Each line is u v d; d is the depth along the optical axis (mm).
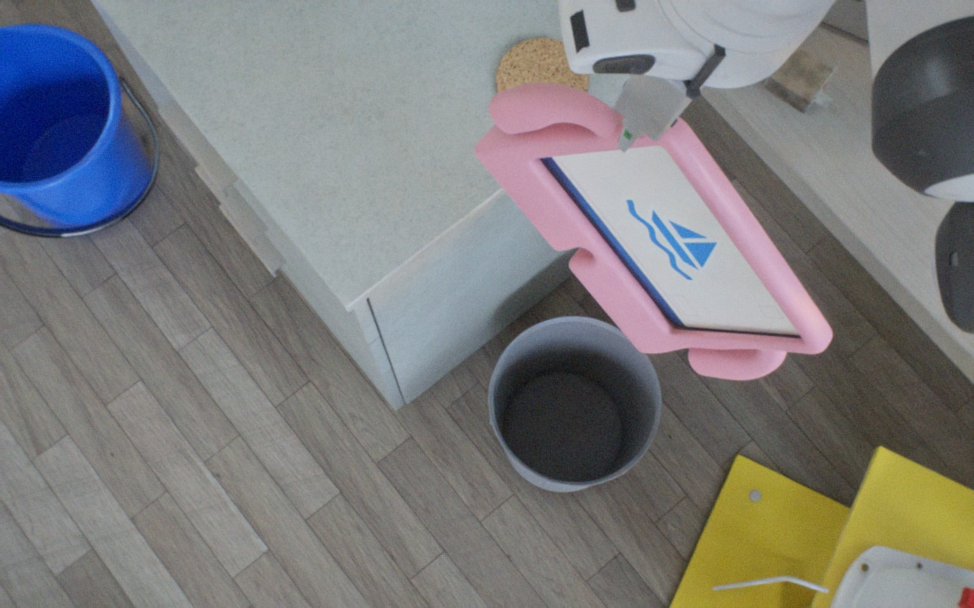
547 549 1785
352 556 1780
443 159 1205
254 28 1245
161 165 1952
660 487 1812
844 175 1150
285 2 1253
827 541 1779
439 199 1193
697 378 1860
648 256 913
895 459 1233
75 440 1826
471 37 1244
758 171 1956
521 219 1358
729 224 788
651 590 1770
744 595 1757
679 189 811
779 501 1795
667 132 751
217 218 1927
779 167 1173
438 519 1797
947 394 1855
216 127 1213
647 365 1596
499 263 1458
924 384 1859
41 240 1915
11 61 1776
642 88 650
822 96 1155
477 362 1864
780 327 882
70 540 1784
